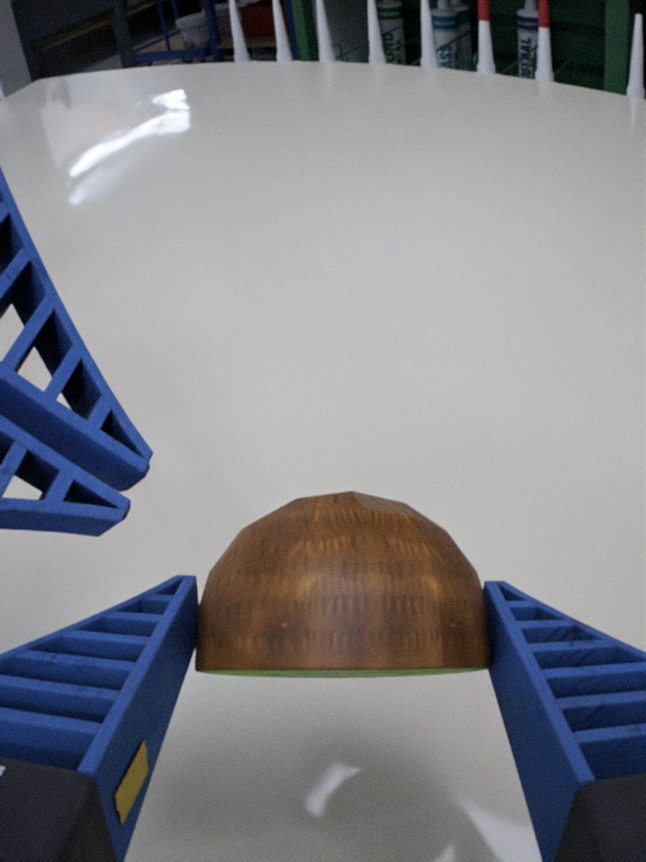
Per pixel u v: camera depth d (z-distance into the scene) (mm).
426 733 196
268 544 114
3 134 700
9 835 58
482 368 304
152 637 105
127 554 256
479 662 112
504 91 569
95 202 488
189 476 280
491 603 123
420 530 118
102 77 809
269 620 106
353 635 103
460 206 411
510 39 1084
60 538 265
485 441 274
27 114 745
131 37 4744
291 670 103
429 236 388
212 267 391
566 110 526
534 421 279
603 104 537
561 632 111
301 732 201
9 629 236
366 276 365
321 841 176
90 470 115
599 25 977
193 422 302
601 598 219
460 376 302
